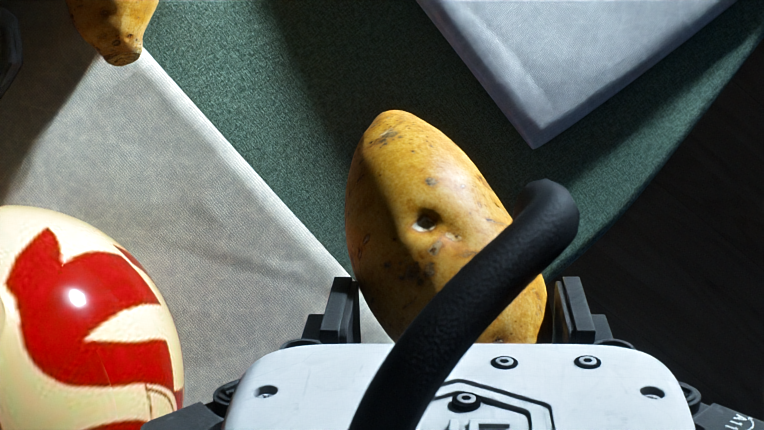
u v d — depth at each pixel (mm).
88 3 419
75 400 348
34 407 340
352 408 199
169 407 389
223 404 240
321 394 205
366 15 467
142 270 411
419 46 470
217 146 472
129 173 472
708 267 1419
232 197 476
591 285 1415
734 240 1415
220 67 467
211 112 470
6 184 470
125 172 472
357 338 293
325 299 484
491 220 286
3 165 468
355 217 294
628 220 1404
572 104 461
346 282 291
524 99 458
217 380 488
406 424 99
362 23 467
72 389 347
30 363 341
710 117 1388
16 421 338
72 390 347
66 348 349
